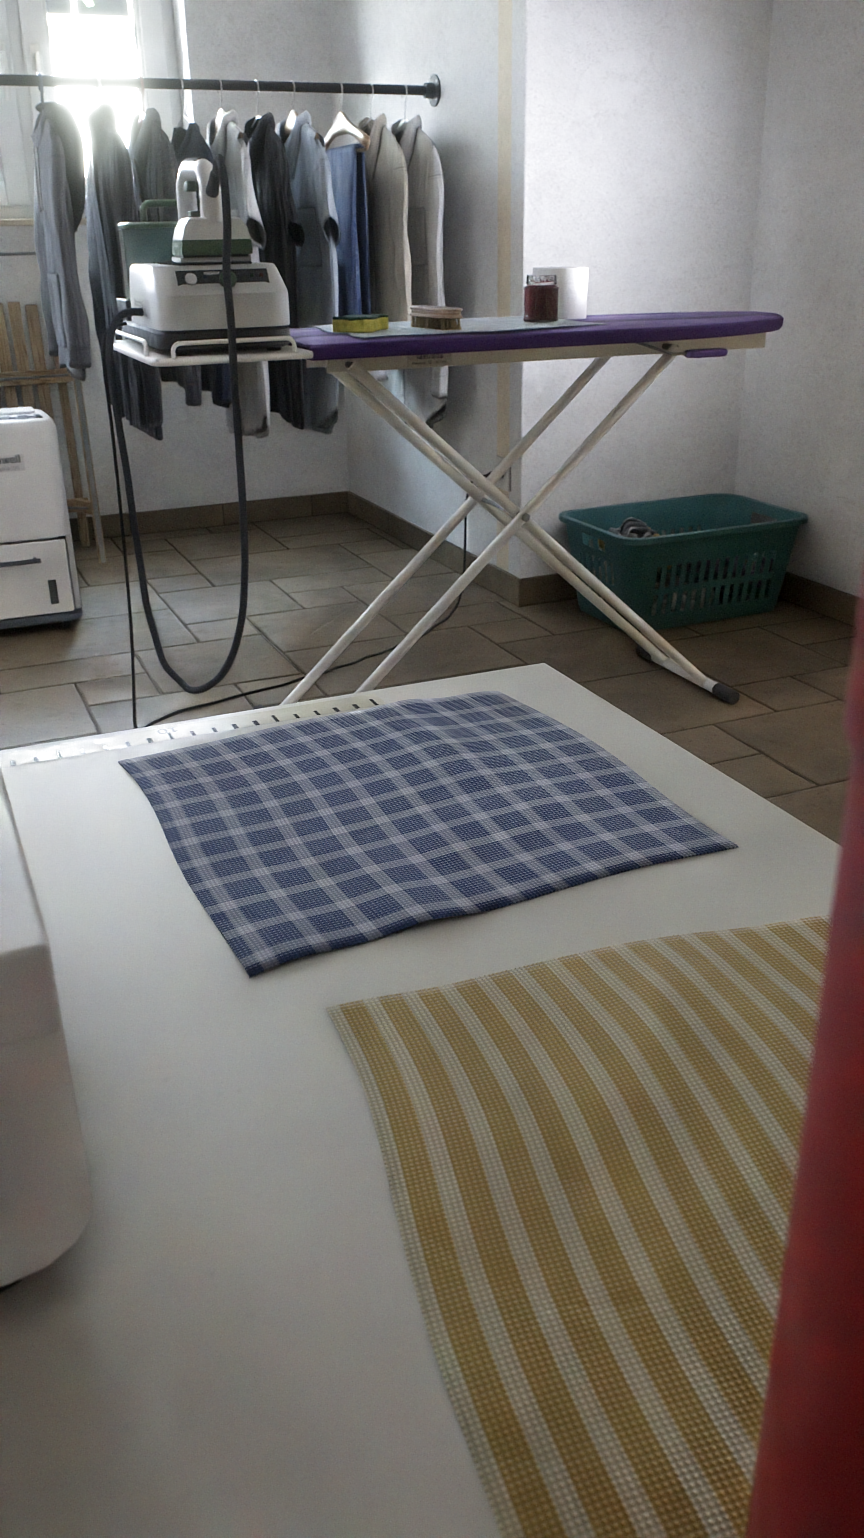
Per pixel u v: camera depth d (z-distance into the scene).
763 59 3.129
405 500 4.084
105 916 0.414
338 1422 0.236
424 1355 0.250
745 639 3.135
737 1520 0.216
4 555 3.142
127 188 2.882
